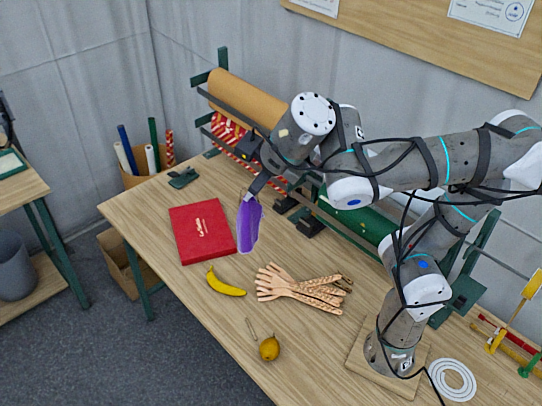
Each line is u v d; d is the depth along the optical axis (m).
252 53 2.013
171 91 2.777
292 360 1.368
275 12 1.788
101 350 2.318
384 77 1.529
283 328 1.450
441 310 1.500
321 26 1.637
